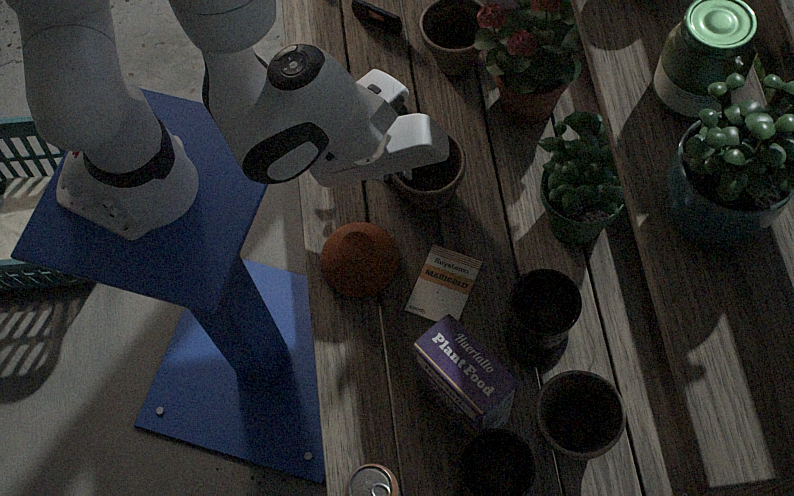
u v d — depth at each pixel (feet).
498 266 4.365
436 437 4.025
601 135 4.646
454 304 4.279
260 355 6.509
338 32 5.035
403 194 4.566
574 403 3.979
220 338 6.259
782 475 2.505
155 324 7.359
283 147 3.517
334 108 3.528
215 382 7.072
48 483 6.849
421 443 4.017
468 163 4.622
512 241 4.424
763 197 2.591
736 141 2.407
